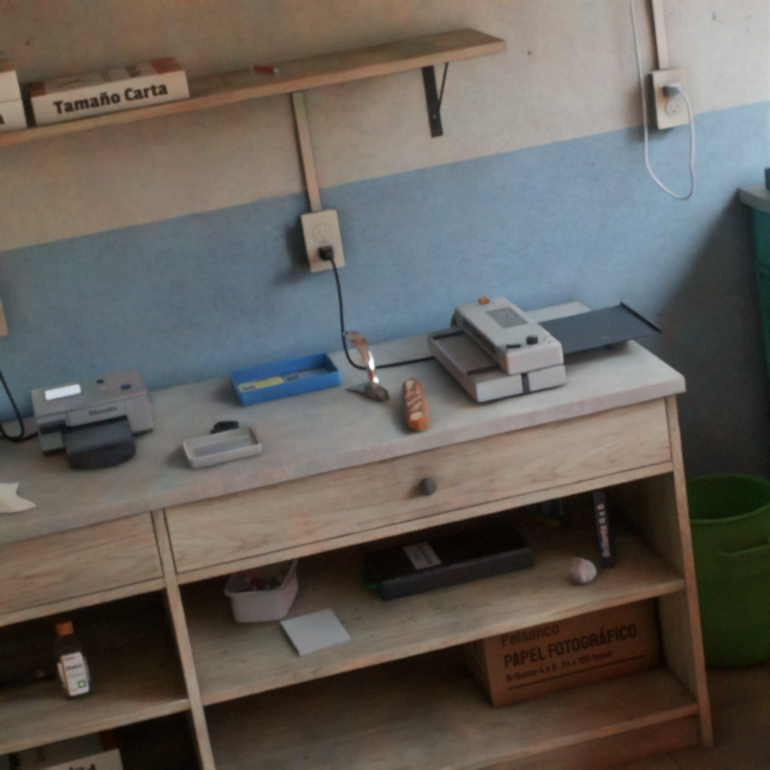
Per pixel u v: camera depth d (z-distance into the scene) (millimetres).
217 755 3614
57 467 3362
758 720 3621
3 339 3632
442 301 3810
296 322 3754
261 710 3765
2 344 3634
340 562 3765
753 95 3840
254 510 3215
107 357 3688
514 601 3465
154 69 3392
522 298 3847
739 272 3939
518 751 3463
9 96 3278
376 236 3742
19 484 3305
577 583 3497
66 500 3188
